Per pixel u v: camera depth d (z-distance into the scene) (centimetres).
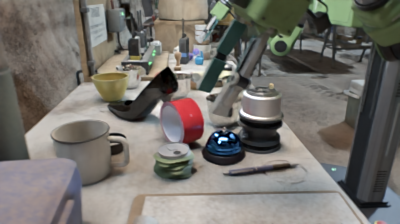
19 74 170.7
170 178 50.7
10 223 27.7
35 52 192.9
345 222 41.1
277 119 58.1
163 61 134.4
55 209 30.5
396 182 179.9
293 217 41.9
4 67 43.2
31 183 33.6
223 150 55.2
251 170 52.5
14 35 176.0
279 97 57.6
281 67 468.7
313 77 413.8
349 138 235.5
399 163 200.6
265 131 57.8
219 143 55.4
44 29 209.6
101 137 48.4
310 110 293.2
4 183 33.6
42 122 73.5
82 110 81.4
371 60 109.6
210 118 70.7
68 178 35.6
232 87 40.7
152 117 77.1
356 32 774.4
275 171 53.7
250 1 37.6
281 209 43.5
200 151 60.4
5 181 34.0
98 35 121.8
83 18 101.3
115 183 49.9
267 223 40.8
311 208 43.7
